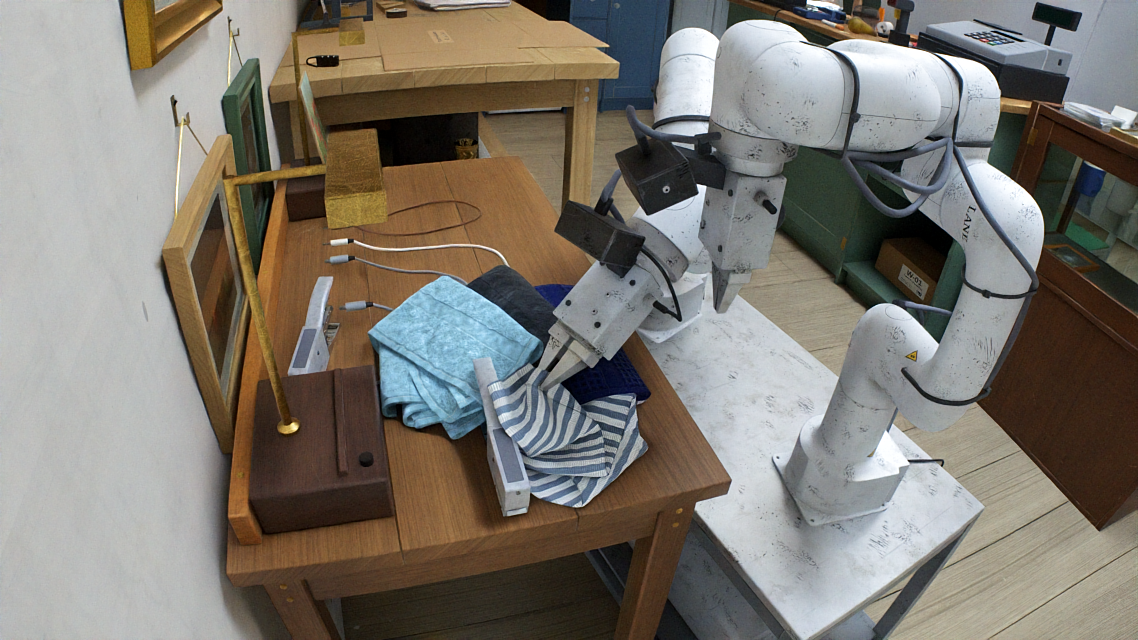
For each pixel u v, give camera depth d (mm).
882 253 2294
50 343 304
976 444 1706
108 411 376
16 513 242
